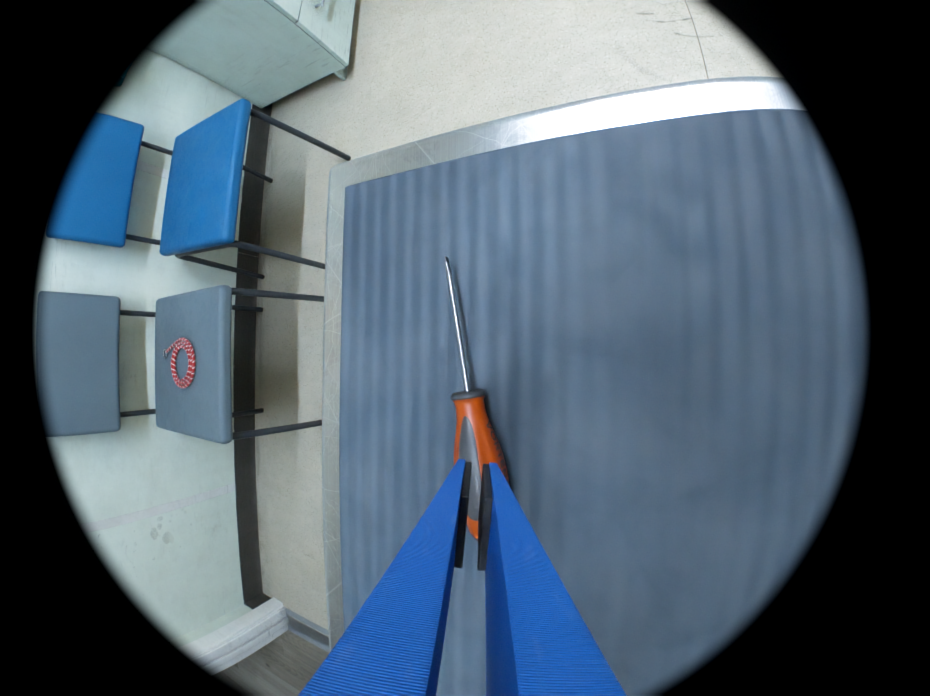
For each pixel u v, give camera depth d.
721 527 0.142
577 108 0.181
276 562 1.459
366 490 0.227
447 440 0.203
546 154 0.183
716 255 0.148
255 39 1.112
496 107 1.078
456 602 0.197
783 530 0.130
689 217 0.153
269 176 1.552
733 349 0.144
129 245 1.091
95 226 0.928
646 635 0.152
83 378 0.902
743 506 0.139
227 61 1.202
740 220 0.144
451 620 0.198
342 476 0.236
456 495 0.079
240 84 1.345
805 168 0.130
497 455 0.172
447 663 0.198
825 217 0.127
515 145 0.196
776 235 0.137
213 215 0.955
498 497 0.080
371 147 1.292
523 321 0.186
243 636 1.231
